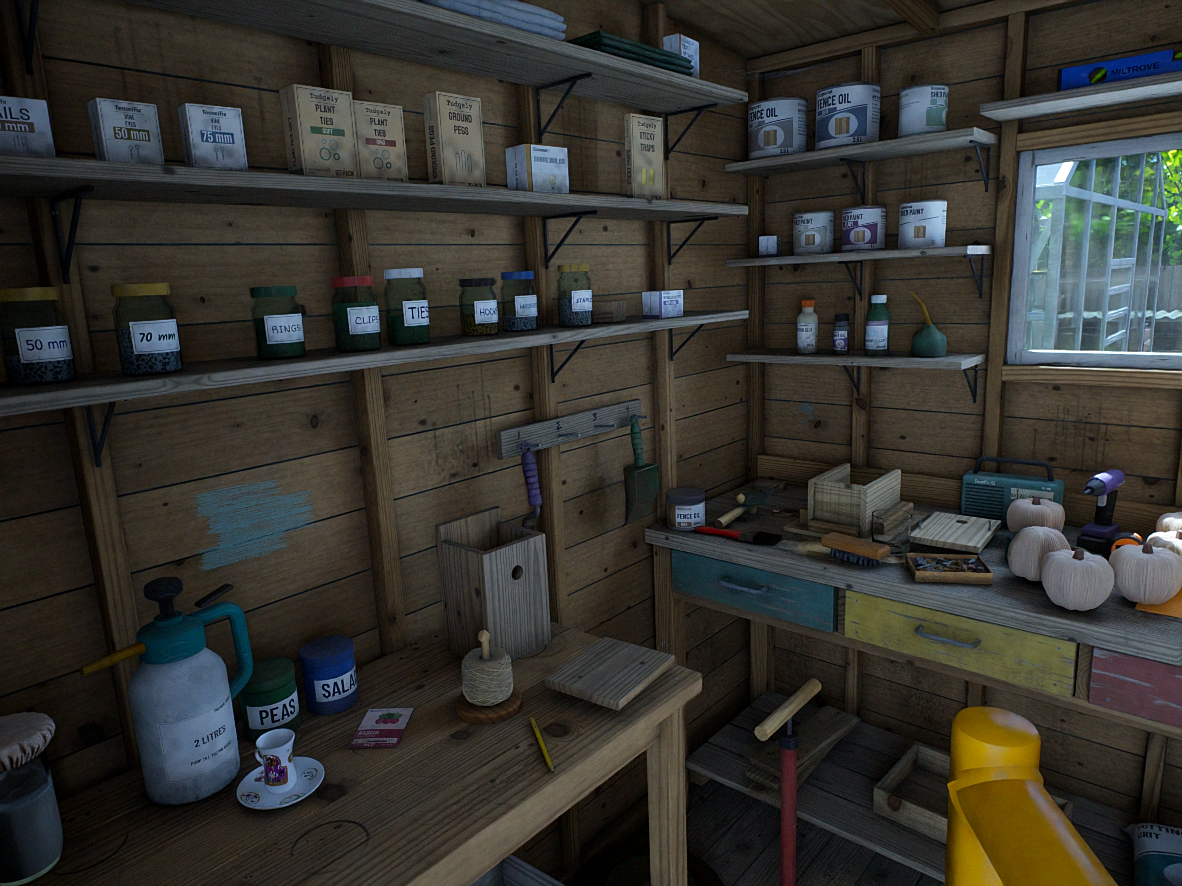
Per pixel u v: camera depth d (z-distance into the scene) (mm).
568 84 1629
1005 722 792
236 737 1152
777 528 2039
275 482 1349
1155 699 1391
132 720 1172
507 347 1372
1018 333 1999
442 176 1368
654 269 2063
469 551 1403
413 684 1387
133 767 1196
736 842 2159
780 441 2519
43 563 1104
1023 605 1520
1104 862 1795
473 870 1065
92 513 1104
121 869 969
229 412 1278
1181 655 1343
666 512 2185
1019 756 754
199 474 1252
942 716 2329
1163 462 1859
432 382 1577
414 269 1292
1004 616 1524
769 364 2495
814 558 1816
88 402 898
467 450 1664
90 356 1082
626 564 2125
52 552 1110
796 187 2331
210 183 973
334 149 1150
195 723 1069
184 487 1237
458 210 1462
